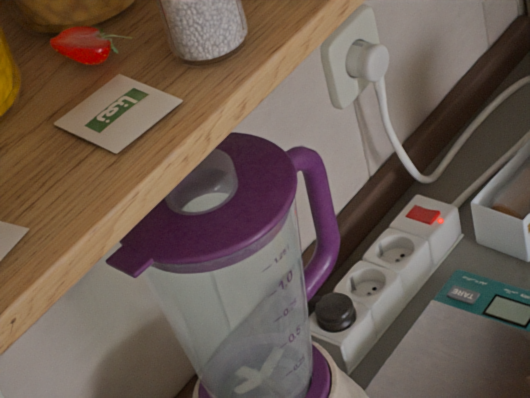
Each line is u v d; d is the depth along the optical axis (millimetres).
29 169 828
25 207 800
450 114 1540
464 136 1549
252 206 959
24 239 777
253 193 969
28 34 950
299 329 1038
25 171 827
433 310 1327
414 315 1365
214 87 851
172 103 842
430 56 1507
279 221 949
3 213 800
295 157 1045
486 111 1575
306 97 1339
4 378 1107
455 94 1550
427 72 1511
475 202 1394
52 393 1158
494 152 1528
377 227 1476
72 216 783
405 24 1448
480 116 1570
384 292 1340
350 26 1347
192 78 864
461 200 1467
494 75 1598
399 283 1356
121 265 945
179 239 950
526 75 1622
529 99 1586
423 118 1531
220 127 837
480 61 1587
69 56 884
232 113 843
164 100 845
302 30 879
